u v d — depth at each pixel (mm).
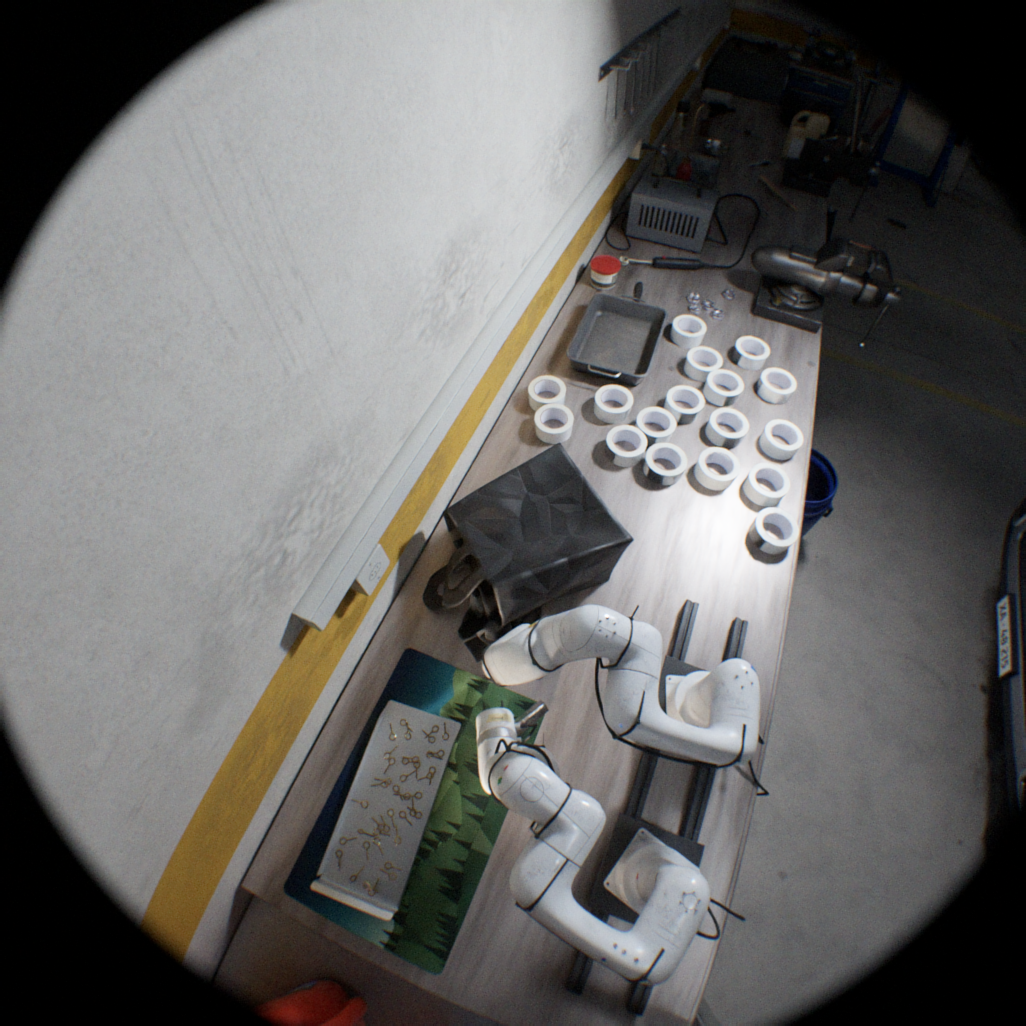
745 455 1429
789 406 1530
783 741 1819
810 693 1910
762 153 2516
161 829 636
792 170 2267
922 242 3711
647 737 707
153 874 632
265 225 515
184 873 708
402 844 930
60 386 367
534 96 999
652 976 588
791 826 1664
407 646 1141
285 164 506
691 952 833
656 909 642
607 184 1659
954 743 1783
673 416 1440
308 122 509
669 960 598
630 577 1232
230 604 668
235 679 725
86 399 394
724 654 1133
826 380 2808
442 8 620
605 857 895
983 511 2352
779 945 1462
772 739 1824
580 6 1023
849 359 2909
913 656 1976
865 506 2364
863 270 3425
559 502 1147
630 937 627
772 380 1574
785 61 3677
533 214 1238
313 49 466
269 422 633
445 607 1157
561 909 606
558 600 1200
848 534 2283
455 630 1161
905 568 2190
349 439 820
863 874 1563
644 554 1264
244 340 548
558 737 1042
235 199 466
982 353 3001
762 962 1437
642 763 988
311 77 483
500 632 1110
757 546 1272
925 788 1703
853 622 2060
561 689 1094
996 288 3443
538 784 665
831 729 1836
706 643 1147
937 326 3122
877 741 1806
